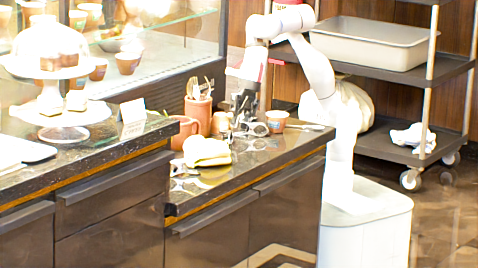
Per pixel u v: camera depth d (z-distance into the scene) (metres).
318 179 4.140
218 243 3.669
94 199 3.112
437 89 5.931
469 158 5.920
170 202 3.408
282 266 4.043
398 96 6.052
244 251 3.810
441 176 5.702
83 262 3.124
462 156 5.938
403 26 5.752
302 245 4.135
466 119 5.738
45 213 2.911
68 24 3.524
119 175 3.132
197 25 6.671
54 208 2.935
